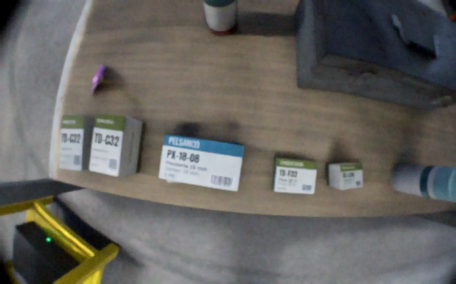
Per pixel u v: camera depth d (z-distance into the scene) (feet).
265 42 1.557
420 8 0.973
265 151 1.530
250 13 1.567
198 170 1.252
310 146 1.531
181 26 1.563
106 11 1.574
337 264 2.200
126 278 2.195
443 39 0.966
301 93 1.544
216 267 2.204
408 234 2.206
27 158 2.244
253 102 1.542
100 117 1.210
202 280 2.198
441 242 2.194
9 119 2.265
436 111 1.541
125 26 1.567
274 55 1.554
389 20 0.965
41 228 1.728
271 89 1.545
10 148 2.250
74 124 1.209
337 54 0.955
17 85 2.284
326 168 1.526
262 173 1.525
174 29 1.563
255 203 1.518
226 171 1.251
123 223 2.220
